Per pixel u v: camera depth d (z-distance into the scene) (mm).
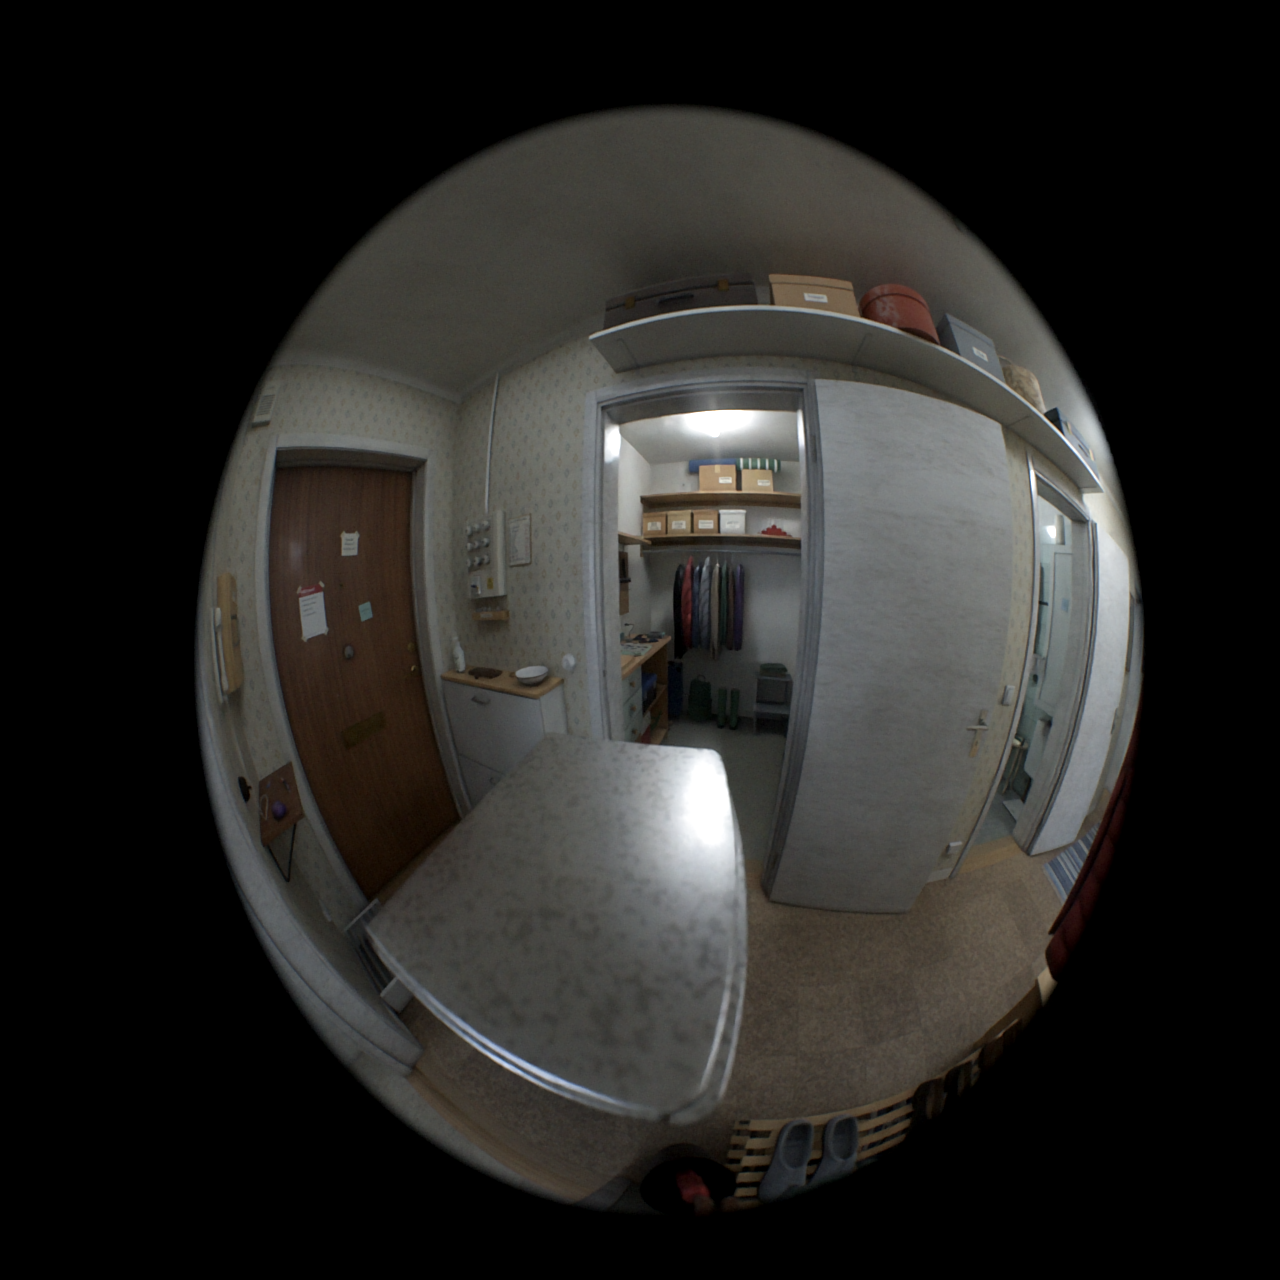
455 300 483
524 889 365
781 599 2921
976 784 857
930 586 711
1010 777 1358
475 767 1401
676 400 963
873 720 883
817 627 938
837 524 813
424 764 1365
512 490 1180
